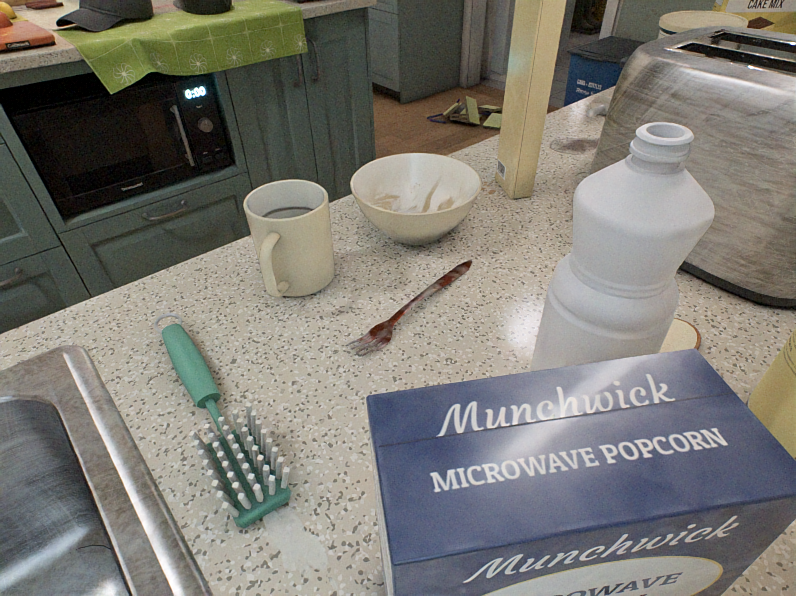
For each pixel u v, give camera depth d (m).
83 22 1.388
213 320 0.507
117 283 1.696
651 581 0.211
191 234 1.773
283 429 0.406
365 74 1.907
